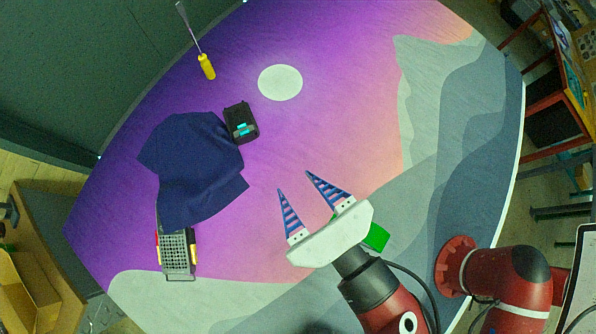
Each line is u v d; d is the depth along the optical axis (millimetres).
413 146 634
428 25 758
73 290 485
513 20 1787
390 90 671
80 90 927
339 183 604
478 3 1913
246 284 542
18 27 376
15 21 344
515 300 229
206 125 583
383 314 241
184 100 641
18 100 562
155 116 628
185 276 538
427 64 706
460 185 615
